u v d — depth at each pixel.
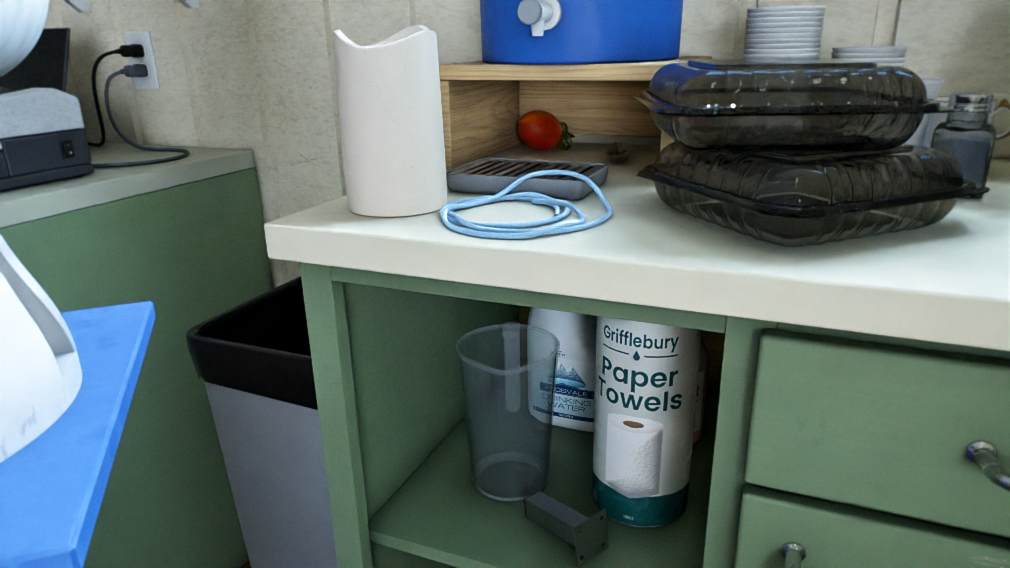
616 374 0.781
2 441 0.266
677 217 0.644
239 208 1.370
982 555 0.516
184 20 1.393
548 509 0.828
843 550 0.558
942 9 0.895
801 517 0.563
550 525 0.825
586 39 0.773
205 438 1.359
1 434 0.266
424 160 0.660
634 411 0.783
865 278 0.476
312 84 1.307
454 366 1.040
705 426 1.052
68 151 1.099
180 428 1.298
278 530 0.993
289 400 0.879
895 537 0.537
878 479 0.528
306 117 1.337
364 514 0.814
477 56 1.162
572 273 0.545
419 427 0.959
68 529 0.228
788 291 0.484
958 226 0.595
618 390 0.786
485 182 0.744
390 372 0.870
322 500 0.930
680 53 1.036
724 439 0.588
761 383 0.540
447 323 1.001
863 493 0.536
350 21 1.233
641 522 0.830
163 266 1.220
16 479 0.255
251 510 1.001
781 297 0.488
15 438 0.272
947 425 0.496
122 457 1.189
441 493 0.910
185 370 1.293
